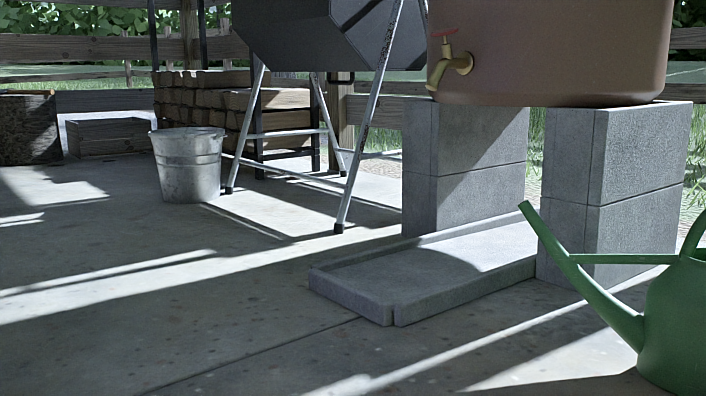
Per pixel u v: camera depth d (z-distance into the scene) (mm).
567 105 1213
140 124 3322
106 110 3591
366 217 1876
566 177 1216
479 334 1044
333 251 1528
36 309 1175
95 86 12684
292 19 1769
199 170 2068
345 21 1663
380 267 1314
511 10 1189
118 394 863
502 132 1654
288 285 1290
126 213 1960
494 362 945
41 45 3313
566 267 928
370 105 1686
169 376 912
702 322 804
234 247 1571
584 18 1155
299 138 2700
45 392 871
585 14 1153
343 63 1810
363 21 1704
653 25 1204
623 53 1182
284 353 981
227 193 2236
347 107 2608
